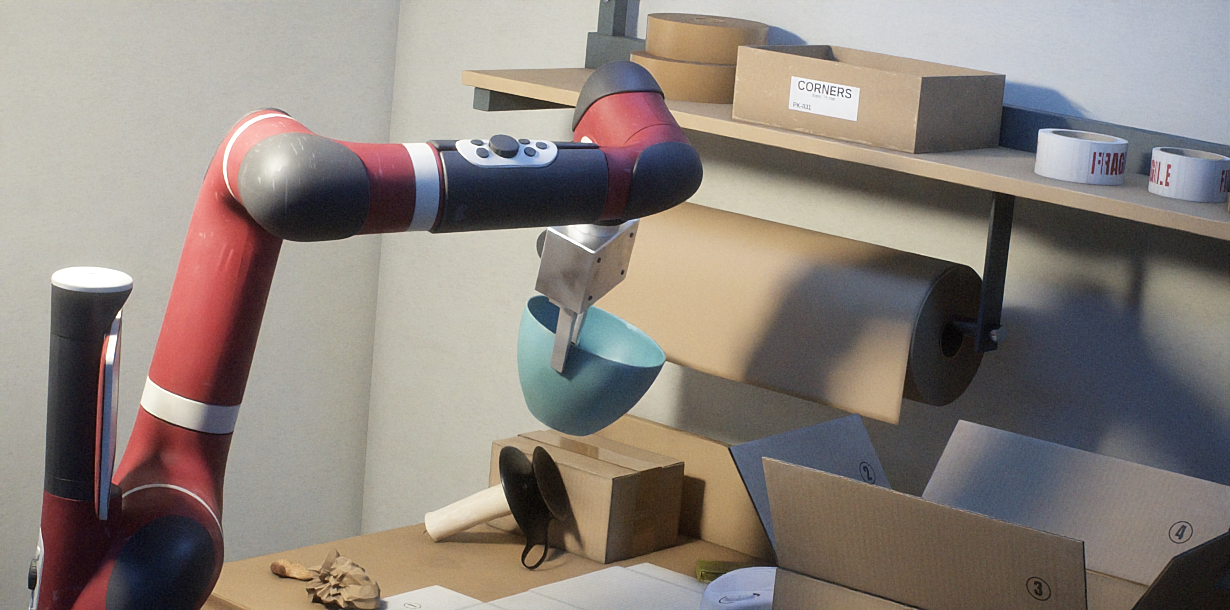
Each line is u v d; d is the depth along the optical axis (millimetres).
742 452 2649
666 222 3185
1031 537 2356
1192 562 2398
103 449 2321
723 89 3213
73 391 2396
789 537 2571
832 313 2983
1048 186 2737
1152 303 3008
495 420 3775
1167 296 2993
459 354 3815
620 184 2561
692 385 3511
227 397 2614
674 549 3425
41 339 3434
